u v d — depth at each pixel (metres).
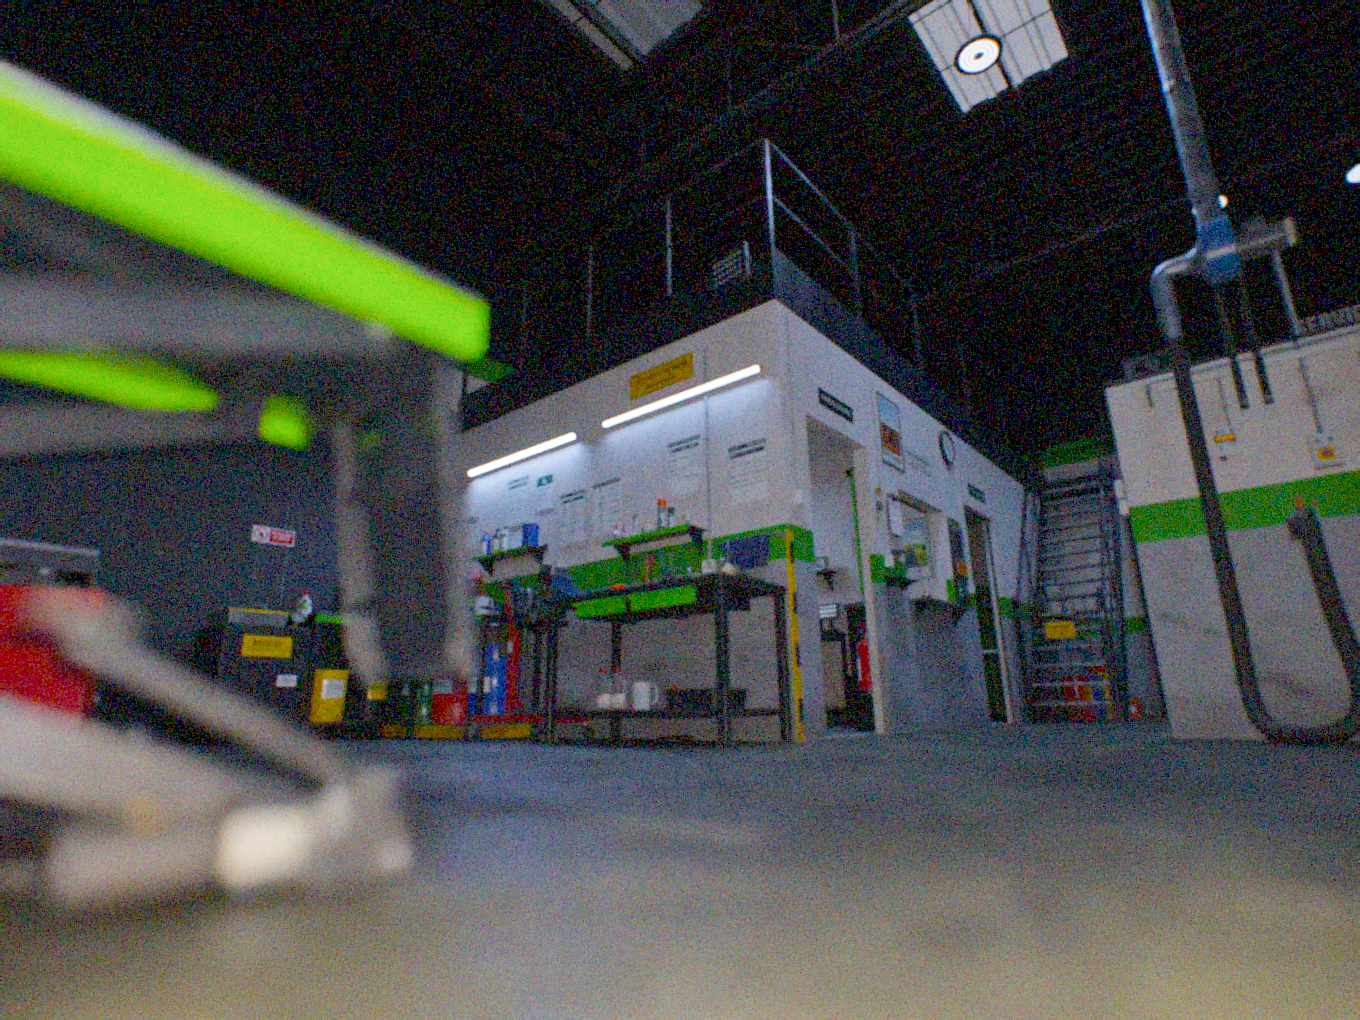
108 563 4.683
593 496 5.447
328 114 6.527
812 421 4.866
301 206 6.163
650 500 5.050
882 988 0.488
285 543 5.547
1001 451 8.298
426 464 1.275
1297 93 7.103
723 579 3.706
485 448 6.557
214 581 5.132
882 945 0.575
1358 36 6.325
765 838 1.050
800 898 0.720
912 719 5.095
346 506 1.470
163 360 1.265
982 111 7.296
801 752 2.996
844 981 0.501
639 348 5.438
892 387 6.001
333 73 6.645
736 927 0.628
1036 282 10.205
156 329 0.860
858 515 5.304
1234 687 3.581
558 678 5.304
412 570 1.336
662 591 3.912
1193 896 0.707
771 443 4.462
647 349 5.377
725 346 4.876
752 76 6.806
